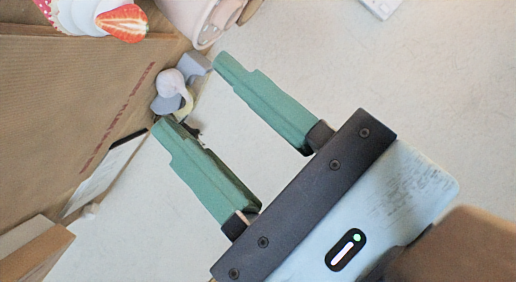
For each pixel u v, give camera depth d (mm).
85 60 321
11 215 440
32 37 244
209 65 627
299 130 145
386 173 121
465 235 55
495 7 660
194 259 964
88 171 575
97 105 416
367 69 730
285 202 130
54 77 299
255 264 127
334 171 127
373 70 729
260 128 807
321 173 128
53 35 263
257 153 830
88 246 1000
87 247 1002
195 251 954
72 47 290
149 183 900
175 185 891
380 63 722
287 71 754
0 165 331
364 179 123
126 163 837
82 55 311
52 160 421
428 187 116
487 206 795
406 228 115
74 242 1002
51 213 617
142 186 906
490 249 51
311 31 719
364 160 125
